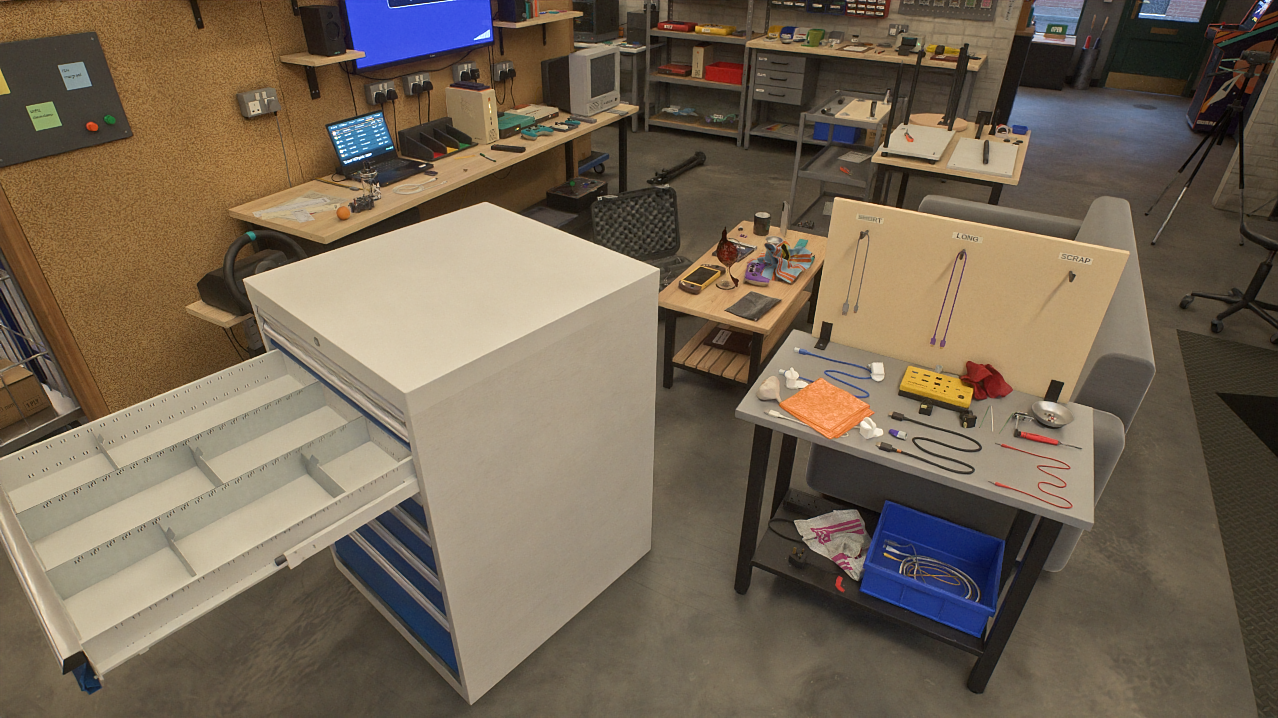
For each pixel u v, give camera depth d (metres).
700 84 6.229
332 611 2.092
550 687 1.901
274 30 2.791
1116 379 1.922
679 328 3.555
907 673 1.954
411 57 3.322
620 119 4.375
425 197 2.957
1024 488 1.523
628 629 2.061
